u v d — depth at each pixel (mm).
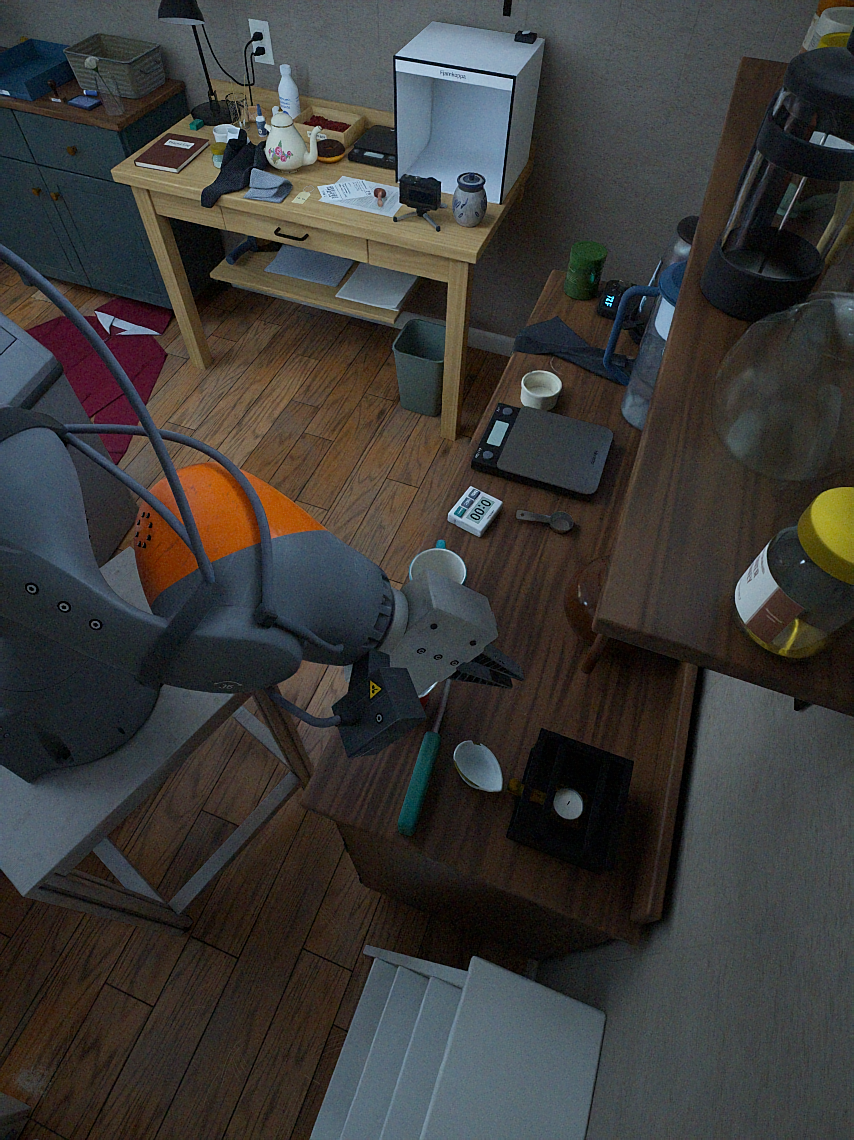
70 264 2660
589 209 2129
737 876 565
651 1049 631
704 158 1901
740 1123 438
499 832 788
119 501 2030
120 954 1451
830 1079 364
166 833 1598
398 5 1878
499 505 1059
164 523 441
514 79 1639
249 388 2539
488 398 2536
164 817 1619
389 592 538
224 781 1673
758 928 499
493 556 1024
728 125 862
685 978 605
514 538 1046
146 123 2183
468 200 1749
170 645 407
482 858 771
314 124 2122
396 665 593
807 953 424
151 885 1432
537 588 992
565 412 1219
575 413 1218
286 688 1823
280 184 1855
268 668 446
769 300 589
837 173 498
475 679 670
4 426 390
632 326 1300
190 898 1395
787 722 565
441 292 2577
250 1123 1291
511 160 1854
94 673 903
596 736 860
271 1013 1394
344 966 1446
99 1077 1327
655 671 916
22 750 912
